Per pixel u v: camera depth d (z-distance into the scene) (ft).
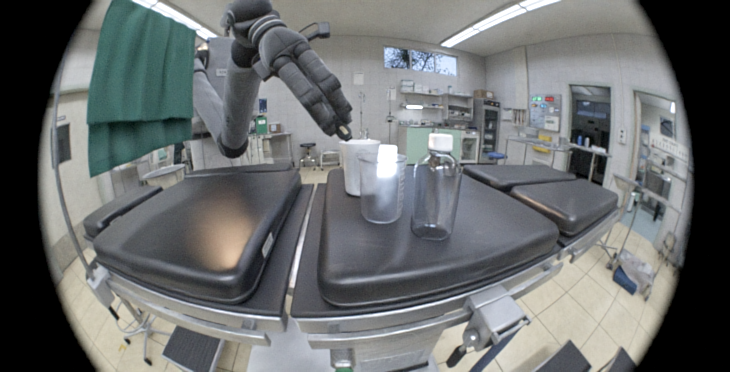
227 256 0.673
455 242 0.807
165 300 0.538
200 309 0.570
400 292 0.652
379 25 10.465
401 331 0.602
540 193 1.309
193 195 1.307
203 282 0.543
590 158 10.804
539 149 9.751
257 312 0.601
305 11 8.087
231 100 1.249
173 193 1.334
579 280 2.703
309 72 0.720
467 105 14.724
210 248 0.699
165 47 0.918
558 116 7.895
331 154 13.235
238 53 0.892
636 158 3.326
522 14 5.600
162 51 0.891
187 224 0.854
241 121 1.519
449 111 14.092
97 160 0.460
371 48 12.587
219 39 2.159
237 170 2.235
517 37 8.282
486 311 0.589
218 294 0.559
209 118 1.841
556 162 8.688
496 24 7.399
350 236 0.873
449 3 6.848
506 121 12.904
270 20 0.680
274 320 0.621
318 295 0.722
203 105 1.825
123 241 0.539
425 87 13.415
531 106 9.960
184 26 1.064
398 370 1.802
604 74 3.822
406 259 0.713
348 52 12.478
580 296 2.253
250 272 0.670
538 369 1.075
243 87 1.147
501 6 5.699
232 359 1.873
